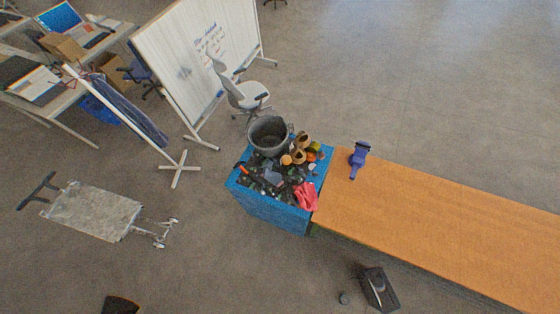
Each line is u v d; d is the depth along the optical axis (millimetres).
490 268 1402
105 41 3271
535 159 2806
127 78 3250
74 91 2726
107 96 1820
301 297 2144
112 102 1863
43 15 2974
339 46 4197
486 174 2728
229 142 3139
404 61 3891
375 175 1764
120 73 3601
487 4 4719
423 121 3190
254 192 1678
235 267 2304
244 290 2194
